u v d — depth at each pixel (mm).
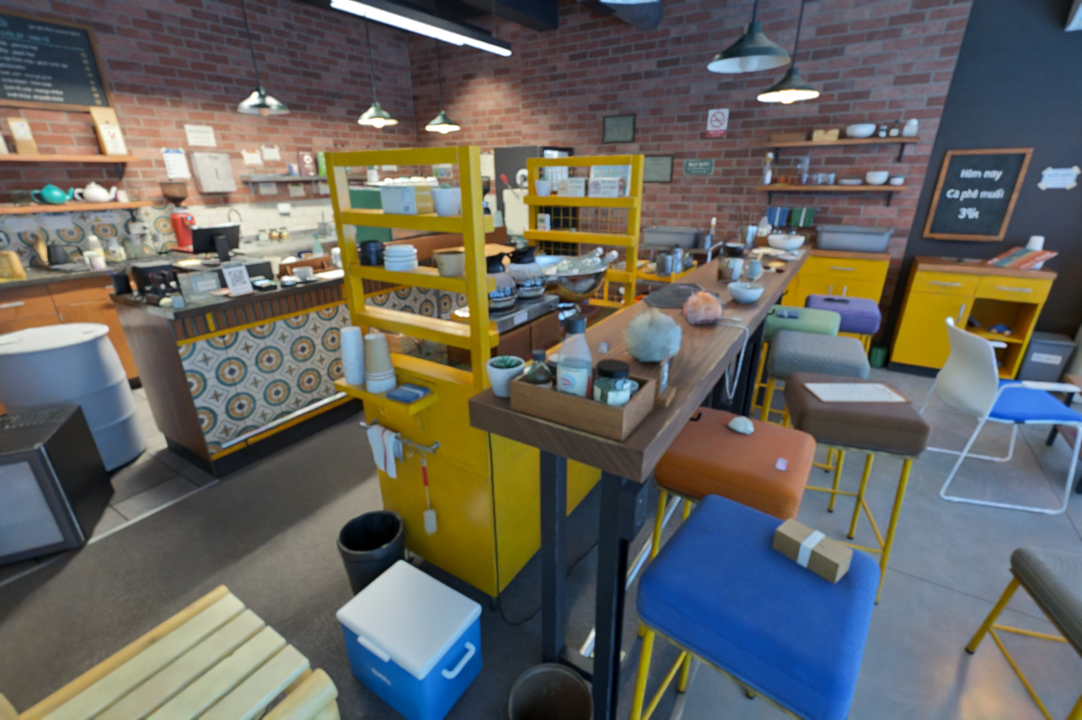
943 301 3445
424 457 1646
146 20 3713
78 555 2061
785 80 2322
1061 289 3394
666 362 971
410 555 2014
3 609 1811
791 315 2577
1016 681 1516
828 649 807
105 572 1971
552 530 1196
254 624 1179
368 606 1483
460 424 1490
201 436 2486
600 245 5164
